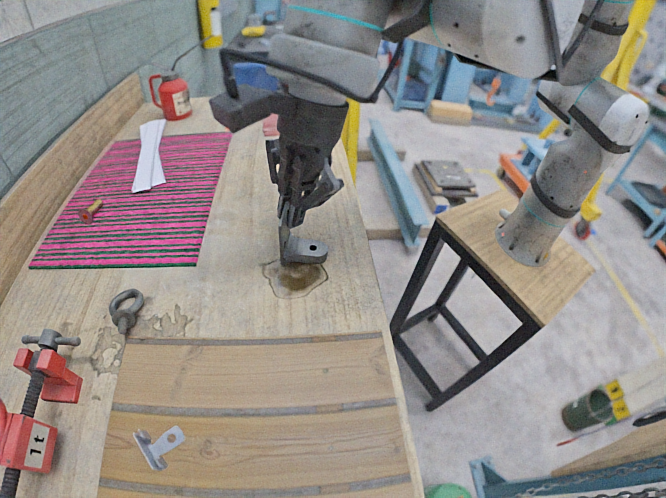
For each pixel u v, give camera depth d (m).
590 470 0.484
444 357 1.275
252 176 0.561
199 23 1.282
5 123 0.334
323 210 0.508
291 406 0.295
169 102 0.674
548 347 1.314
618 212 2.240
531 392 1.159
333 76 0.241
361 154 2.255
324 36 0.233
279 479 0.245
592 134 0.422
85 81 0.532
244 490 0.234
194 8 1.177
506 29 0.173
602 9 0.304
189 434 0.263
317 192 0.340
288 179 0.379
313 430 0.280
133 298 0.366
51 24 0.391
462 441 1.026
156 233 0.441
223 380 0.307
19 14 0.310
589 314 1.457
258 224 0.475
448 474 0.940
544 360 1.266
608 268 1.726
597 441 0.980
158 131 0.664
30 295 0.344
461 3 0.191
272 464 0.254
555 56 0.186
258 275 0.410
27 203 0.385
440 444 1.020
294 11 0.232
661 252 1.917
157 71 0.905
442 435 1.044
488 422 1.075
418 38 0.276
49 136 0.445
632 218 2.209
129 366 0.302
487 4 0.174
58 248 0.403
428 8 0.219
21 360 0.225
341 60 0.232
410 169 2.272
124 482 0.219
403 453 0.268
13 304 0.329
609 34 0.324
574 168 0.480
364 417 0.292
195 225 0.459
